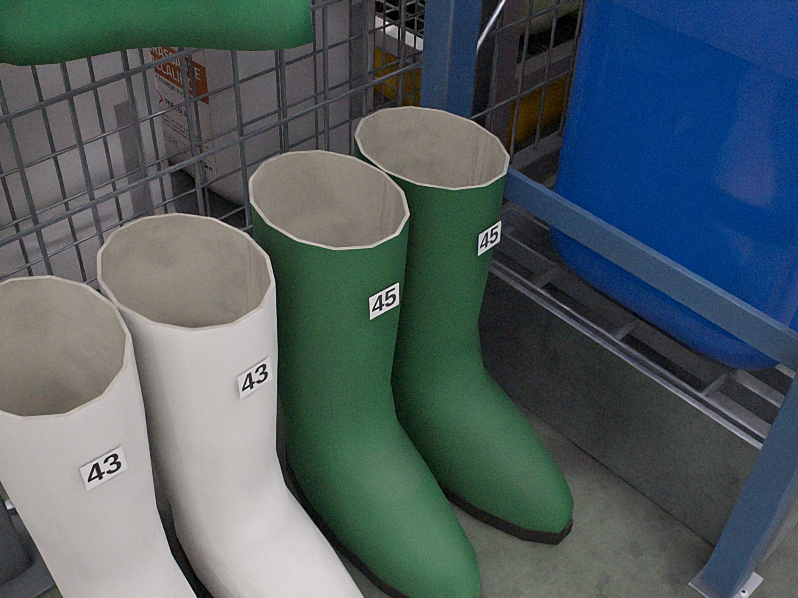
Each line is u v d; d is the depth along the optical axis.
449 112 0.877
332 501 0.874
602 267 0.926
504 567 0.910
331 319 0.735
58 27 0.489
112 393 0.577
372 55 1.199
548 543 0.927
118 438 0.601
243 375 0.656
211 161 1.172
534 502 0.899
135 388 0.618
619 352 0.913
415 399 0.924
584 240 0.833
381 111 0.835
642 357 0.906
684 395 0.872
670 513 0.959
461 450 0.911
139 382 0.640
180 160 1.232
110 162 0.861
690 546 0.934
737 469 0.858
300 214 0.819
